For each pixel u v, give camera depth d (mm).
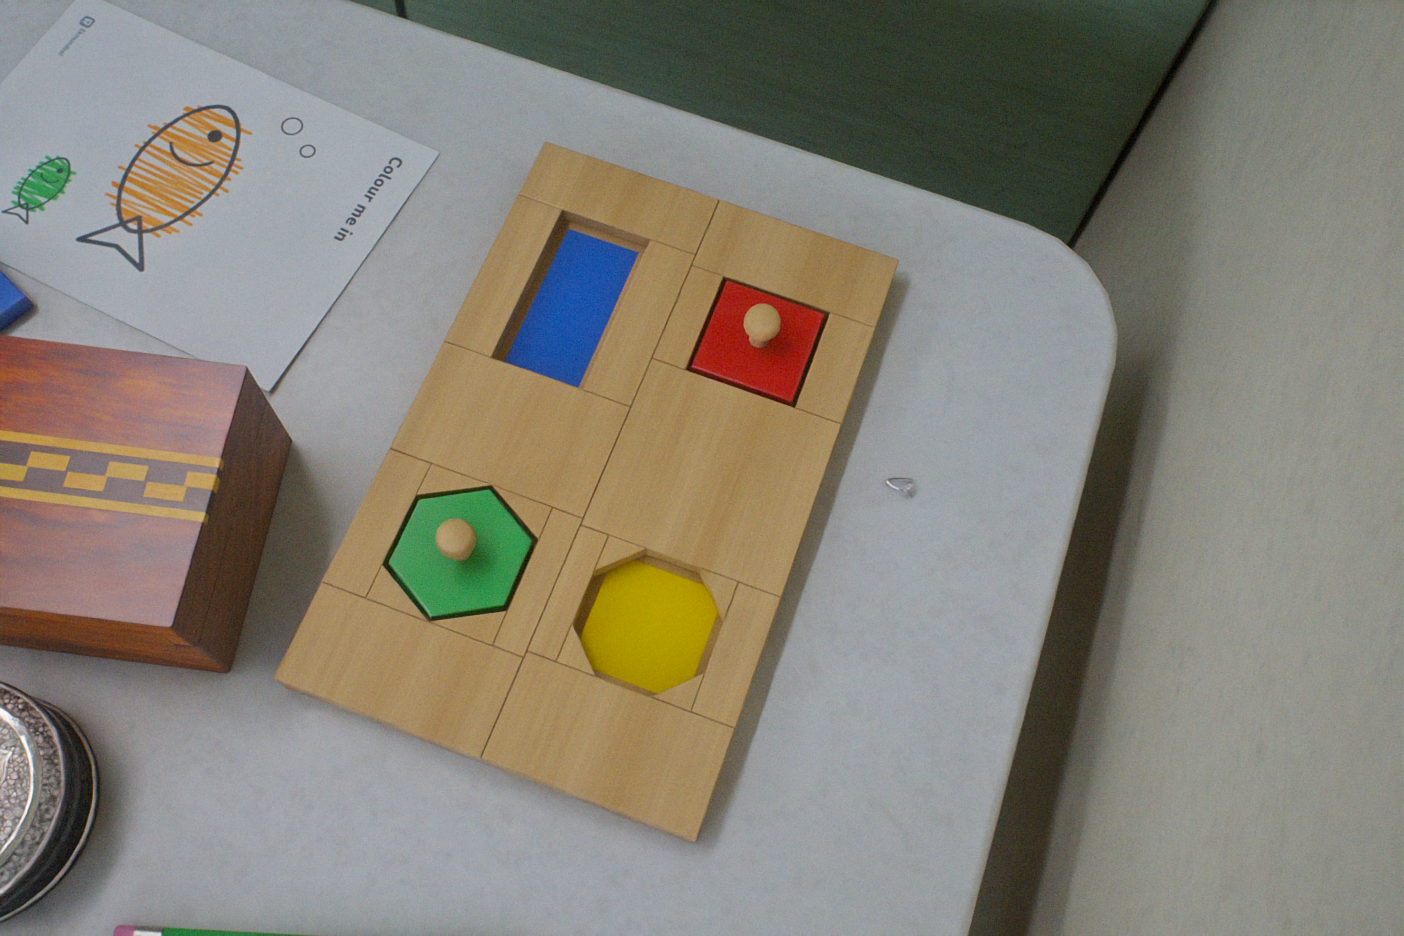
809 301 594
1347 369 421
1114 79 876
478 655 521
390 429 575
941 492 577
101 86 639
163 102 637
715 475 558
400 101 646
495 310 584
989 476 582
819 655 545
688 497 553
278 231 611
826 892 507
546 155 619
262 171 624
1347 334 430
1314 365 451
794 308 591
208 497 481
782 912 504
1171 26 820
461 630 525
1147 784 485
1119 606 597
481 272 591
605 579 546
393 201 621
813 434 568
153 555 471
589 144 642
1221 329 575
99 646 506
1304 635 390
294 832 506
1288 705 386
